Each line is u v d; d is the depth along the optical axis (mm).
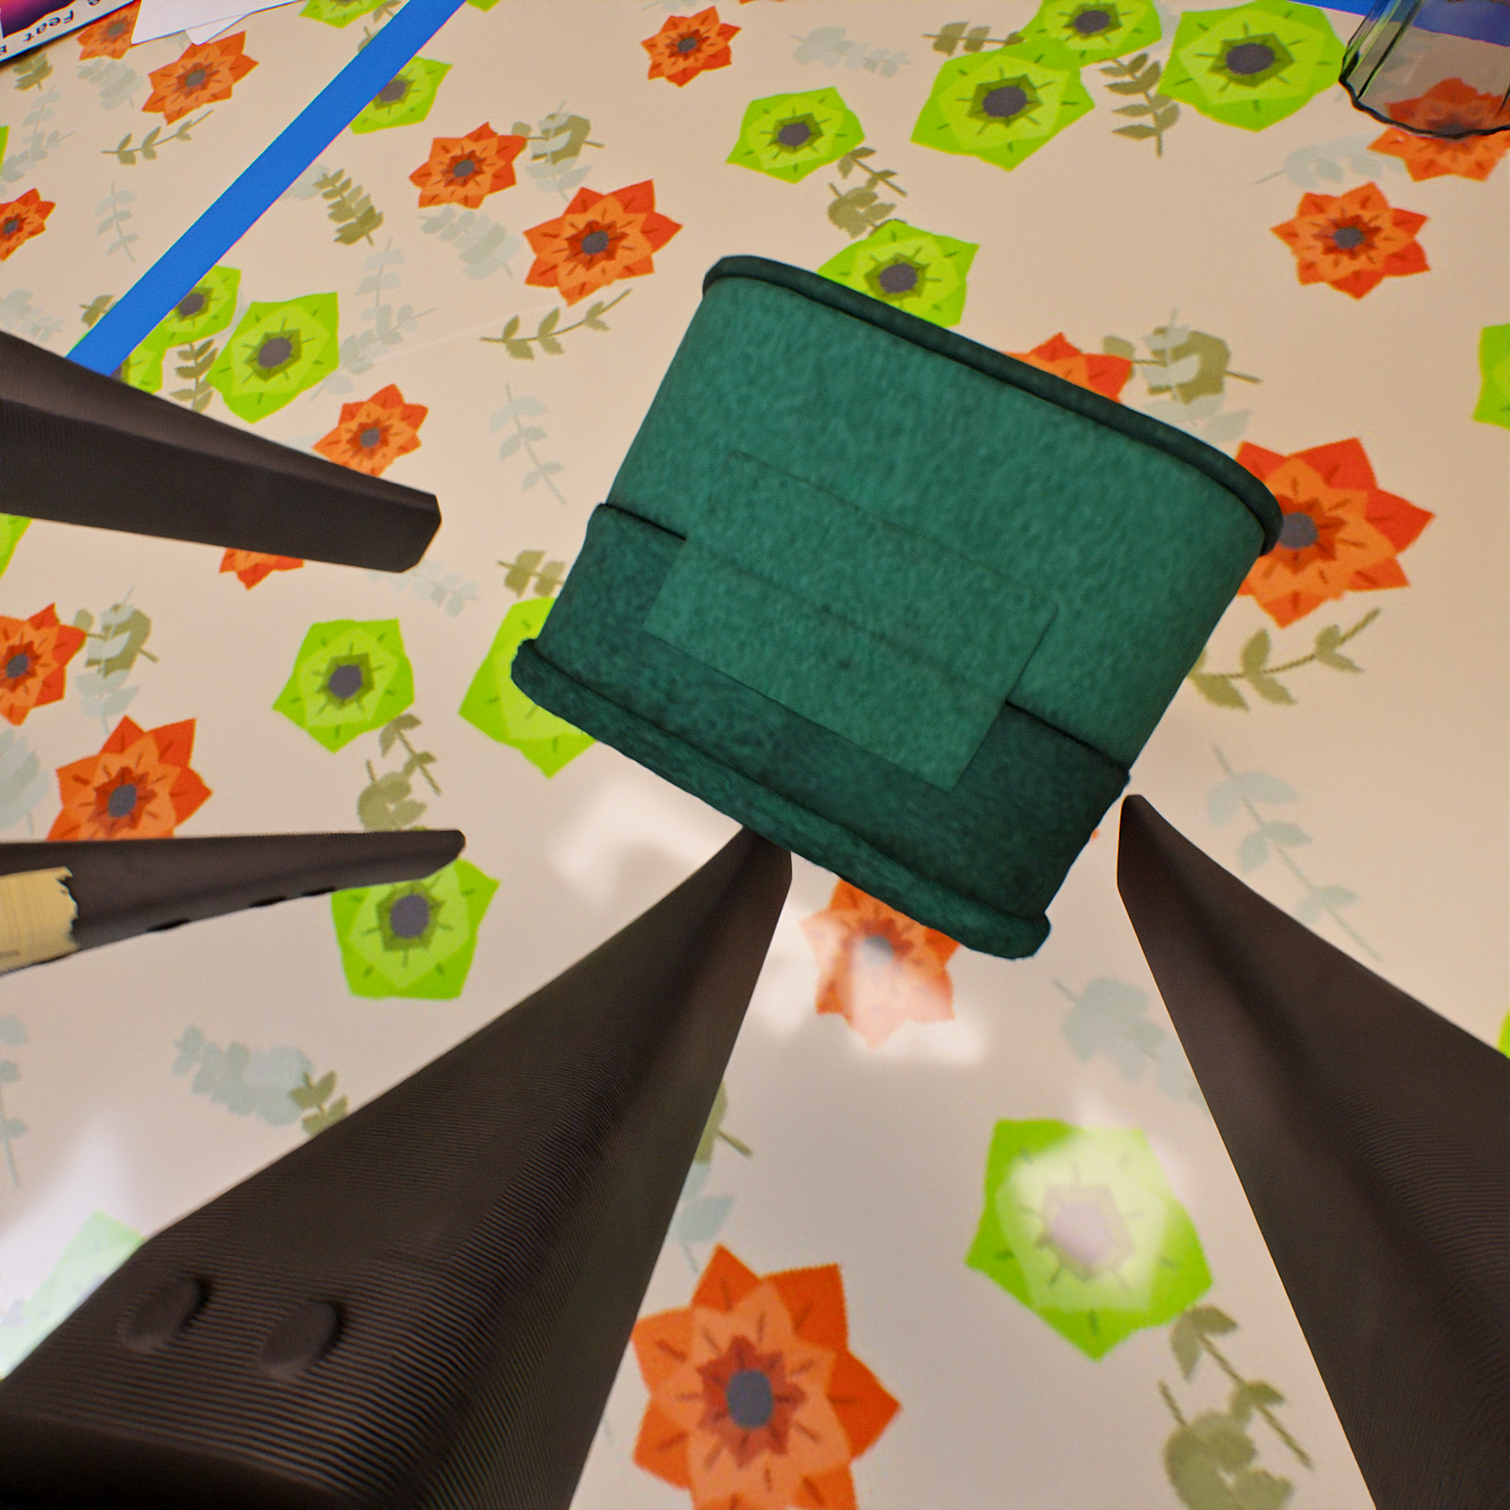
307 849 82
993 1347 182
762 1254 196
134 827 268
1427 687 207
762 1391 188
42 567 313
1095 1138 190
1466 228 244
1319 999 72
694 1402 189
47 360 80
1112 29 294
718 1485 184
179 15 413
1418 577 216
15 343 79
